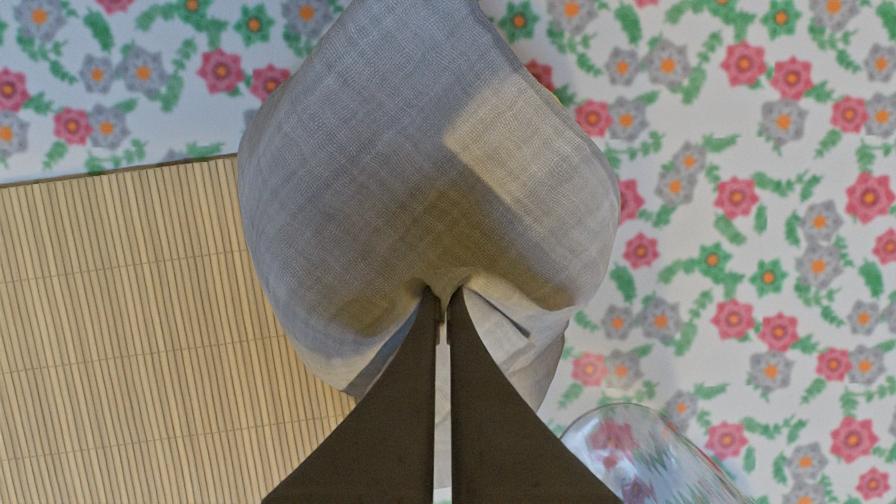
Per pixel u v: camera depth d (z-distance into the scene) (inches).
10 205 9.88
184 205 9.92
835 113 10.04
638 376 10.54
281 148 7.59
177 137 9.95
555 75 9.91
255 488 10.52
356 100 7.44
